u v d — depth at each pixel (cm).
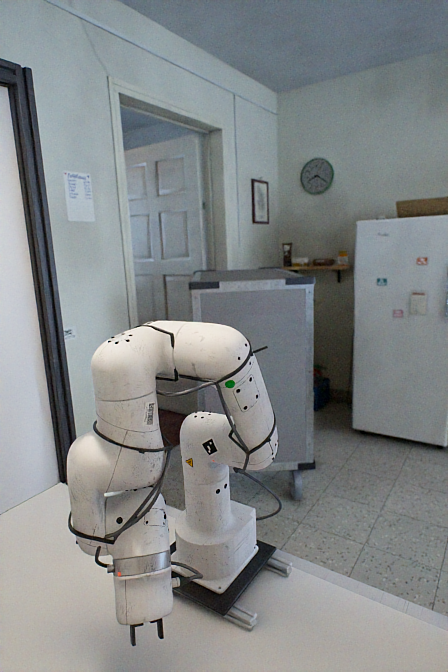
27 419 103.9
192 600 72.9
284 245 346.9
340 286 338.7
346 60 281.6
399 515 206.6
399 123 293.9
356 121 308.8
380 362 271.2
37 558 85.0
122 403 52.2
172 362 57.2
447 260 239.4
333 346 351.7
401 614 68.5
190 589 72.1
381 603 71.1
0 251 95.3
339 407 344.5
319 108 321.3
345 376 350.9
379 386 274.5
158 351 56.5
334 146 320.6
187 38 242.3
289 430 210.2
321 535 195.0
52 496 106.6
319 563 178.0
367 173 311.5
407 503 215.6
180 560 75.4
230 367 54.5
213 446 68.6
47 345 105.1
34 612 72.2
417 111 286.6
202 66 258.6
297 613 69.6
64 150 185.3
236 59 272.4
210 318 197.5
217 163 285.6
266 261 344.6
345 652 62.6
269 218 343.2
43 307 101.8
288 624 67.7
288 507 216.8
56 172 182.9
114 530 56.0
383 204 309.5
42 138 176.4
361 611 69.4
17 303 99.5
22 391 102.3
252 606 71.3
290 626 67.3
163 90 232.6
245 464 64.6
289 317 198.7
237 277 220.4
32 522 96.5
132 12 210.6
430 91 280.4
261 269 281.0
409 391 264.8
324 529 199.0
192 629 67.6
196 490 72.3
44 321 103.9
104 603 73.3
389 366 268.6
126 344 53.1
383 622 67.2
